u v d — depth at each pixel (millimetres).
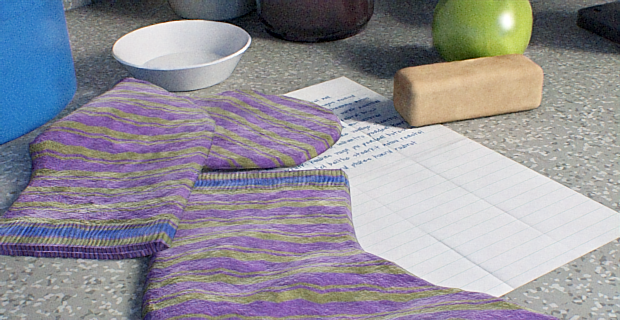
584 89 570
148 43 633
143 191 457
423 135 519
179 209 436
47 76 547
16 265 418
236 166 486
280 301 370
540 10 706
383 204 453
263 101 552
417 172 481
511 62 538
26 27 523
